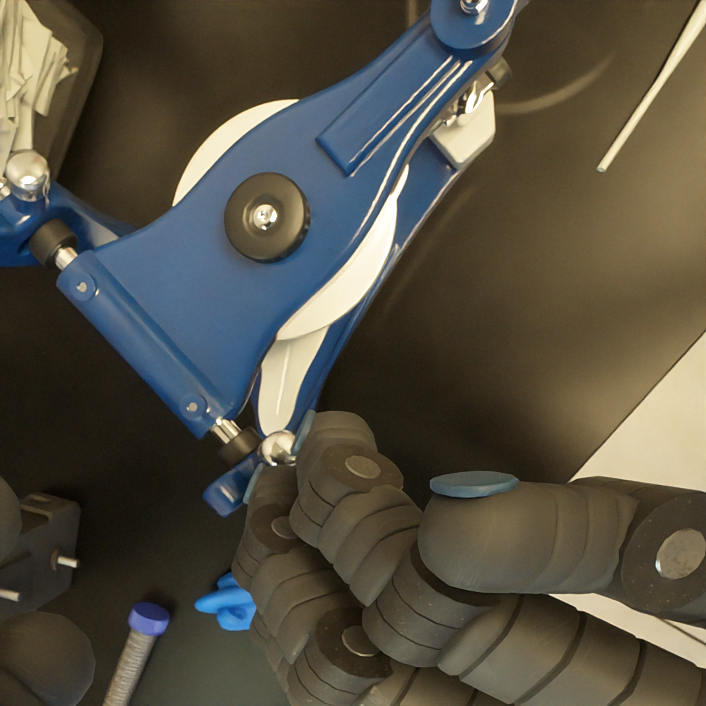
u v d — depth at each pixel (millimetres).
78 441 406
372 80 198
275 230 211
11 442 419
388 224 219
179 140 333
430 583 143
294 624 180
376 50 299
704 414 1064
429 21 189
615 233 299
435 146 282
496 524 120
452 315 328
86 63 331
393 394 349
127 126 336
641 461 1111
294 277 223
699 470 1093
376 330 340
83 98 337
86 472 412
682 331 306
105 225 268
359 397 354
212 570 414
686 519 126
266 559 188
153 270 234
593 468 1135
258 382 336
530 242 309
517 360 328
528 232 308
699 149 282
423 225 318
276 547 188
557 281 312
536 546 122
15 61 300
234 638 427
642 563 127
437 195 288
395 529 154
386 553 152
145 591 432
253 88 316
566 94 286
